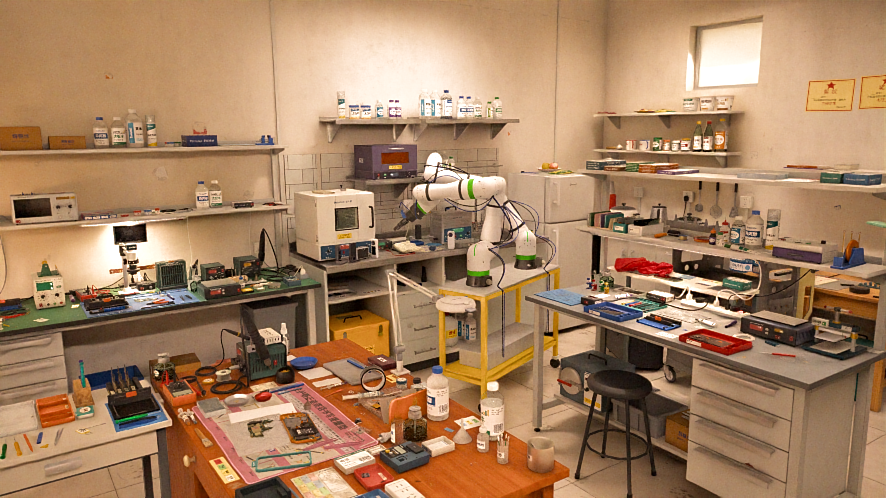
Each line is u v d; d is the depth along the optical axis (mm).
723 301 4297
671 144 5470
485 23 5140
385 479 1763
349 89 4573
